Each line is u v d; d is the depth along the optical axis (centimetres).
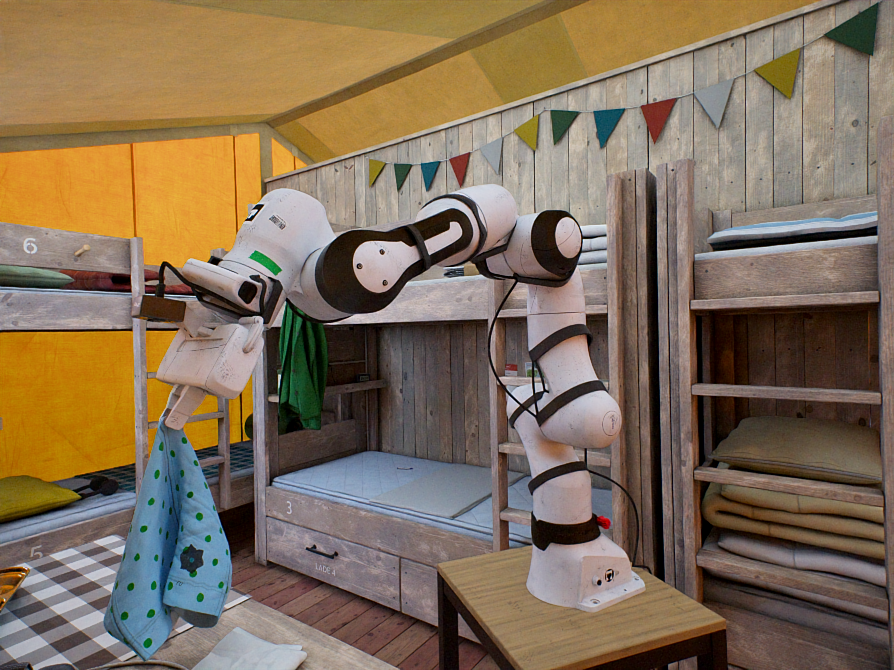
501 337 186.0
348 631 213.4
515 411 101.9
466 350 304.9
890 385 121.6
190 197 366.8
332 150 436.1
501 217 82.8
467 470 283.0
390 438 341.6
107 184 324.5
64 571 82.7
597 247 177.6
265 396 274.9
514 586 100.0
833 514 142.4
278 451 289.7
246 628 65.2
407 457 319.5
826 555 143.0
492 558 112.3
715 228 223.7
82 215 313.5
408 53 303.9
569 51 299.7
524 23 287.8
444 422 315.4
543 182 274.5
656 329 167.9
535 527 97.1
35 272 228.5
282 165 430.4
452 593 102.6
